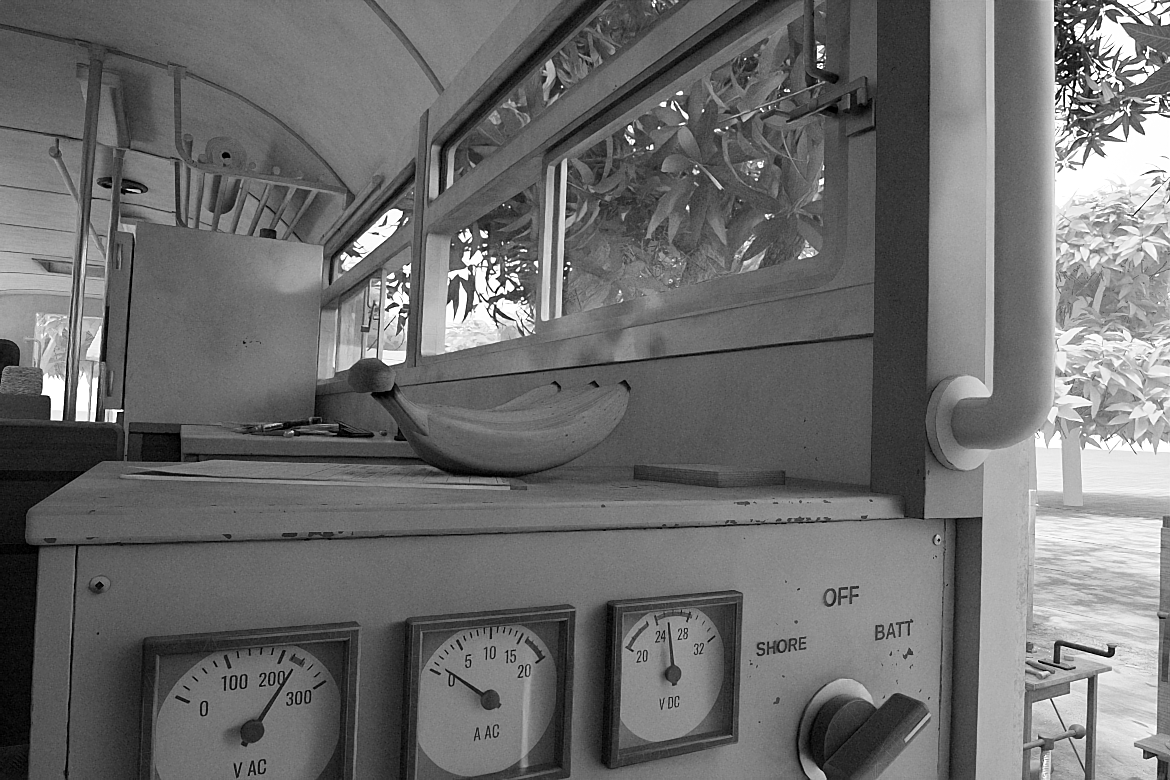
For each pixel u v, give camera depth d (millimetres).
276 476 411
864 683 460
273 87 2150
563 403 509
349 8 1625
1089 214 20854
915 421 470
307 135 2328
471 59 1469
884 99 504
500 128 6292
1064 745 4607
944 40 482
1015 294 433
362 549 323
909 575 480
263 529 301
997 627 496
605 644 376
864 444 580
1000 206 444
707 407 755
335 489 380
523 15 1244
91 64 2103
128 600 282
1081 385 20803
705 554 406
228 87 2256
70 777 271
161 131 2729
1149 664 6350
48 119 2682
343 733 309
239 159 2423
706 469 517
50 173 3312
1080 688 5704
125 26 1992
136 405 2367
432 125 1684
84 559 276
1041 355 426
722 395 735
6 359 13183
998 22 450
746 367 706
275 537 304
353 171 2300
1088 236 20923
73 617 274
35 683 267
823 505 441
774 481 532
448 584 340
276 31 1855
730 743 400
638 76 909
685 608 389
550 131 1123
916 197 478
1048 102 434
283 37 1869
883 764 412
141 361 2376
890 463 485
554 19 1145
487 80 1383
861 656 459
